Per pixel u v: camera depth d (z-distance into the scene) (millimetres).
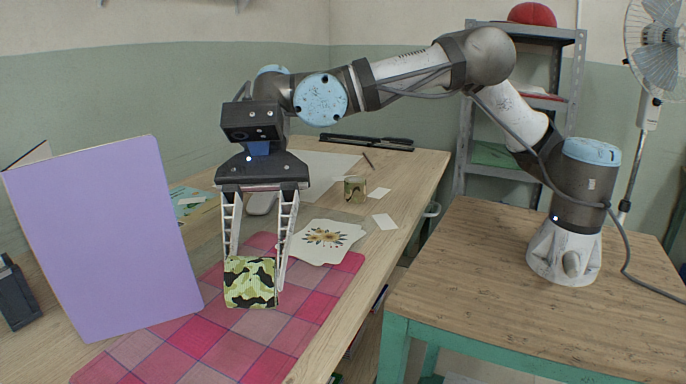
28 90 494
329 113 366
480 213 654
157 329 373
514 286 429
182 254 371
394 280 1286
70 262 300
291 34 1325
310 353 359
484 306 396
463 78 367
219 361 337
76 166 279
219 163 1083
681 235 1142
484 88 453
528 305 389
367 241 601
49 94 538
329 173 951
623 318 336
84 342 331
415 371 1117
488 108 433
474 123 1469
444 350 1205
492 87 454
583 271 403
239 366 332
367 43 1554
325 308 431
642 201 1202
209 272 500
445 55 359
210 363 332
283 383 317
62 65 550
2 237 479
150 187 329
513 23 906
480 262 491
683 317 313
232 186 395
